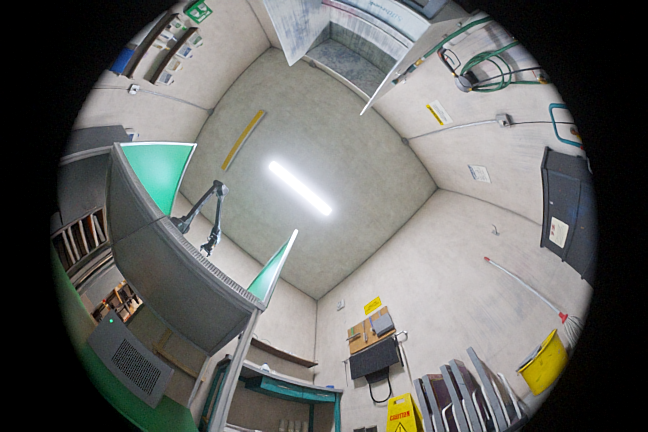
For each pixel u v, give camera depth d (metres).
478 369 0.315
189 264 0.468
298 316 2.630
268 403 1.049
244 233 2.719
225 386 0.255
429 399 0.397
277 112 1.886
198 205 0.709
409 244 2.214
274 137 2.061
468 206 1.530
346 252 2.863
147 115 0.641
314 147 2.143
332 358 1.829
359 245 2.805
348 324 2.132
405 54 0.273
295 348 2.027
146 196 0.380
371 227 2.663
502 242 0.886
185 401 0.464
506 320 0.519
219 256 2.283
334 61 0.862
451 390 0.347
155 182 0.853
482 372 0.282
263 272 1.553
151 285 0.617
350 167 2.265
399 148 2.102
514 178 0.612
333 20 0.427
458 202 1.735
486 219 1.185
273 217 2.598
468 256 1.227
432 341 1.025
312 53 0.812
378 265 2.535
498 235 0.958
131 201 0.377
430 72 0.588
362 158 2.202
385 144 2.091
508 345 0.376
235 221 2.622
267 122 1.949
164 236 0.425
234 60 1.085
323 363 1.863
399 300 1.721
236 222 2.630
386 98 1.400
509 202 0.838
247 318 0.576
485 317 0.721
